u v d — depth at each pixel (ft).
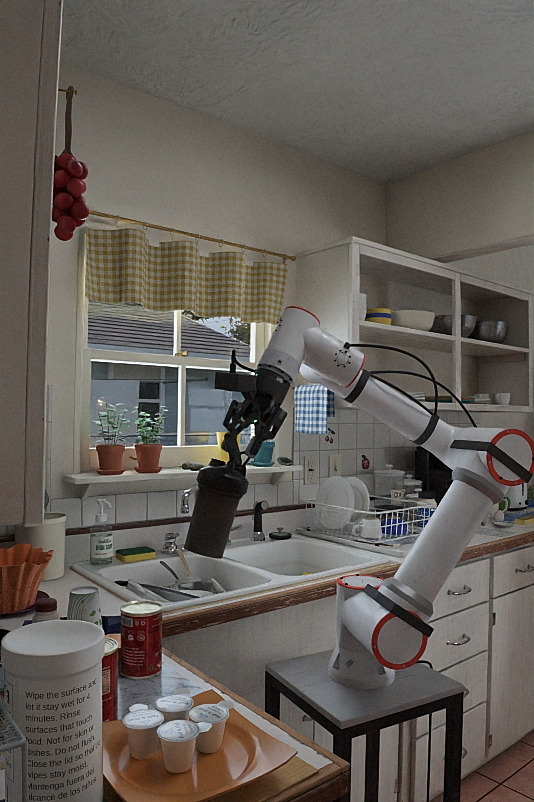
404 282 9.082
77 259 5.936
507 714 7.207
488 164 7.611
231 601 4.654
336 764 2.429
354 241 7.008
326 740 5.375
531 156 7.145
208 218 6.940
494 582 7.017
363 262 7.950
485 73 5.958
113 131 6.196
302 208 7.886
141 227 6.391
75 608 3.571
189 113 6.795
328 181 8.206
